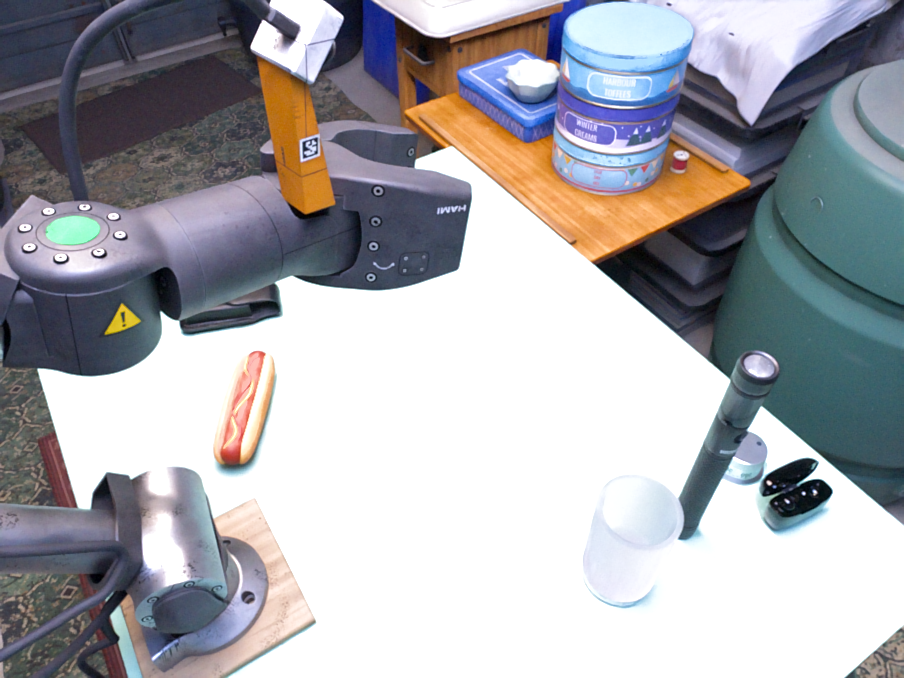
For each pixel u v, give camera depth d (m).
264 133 2.628
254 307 0.861
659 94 1.119
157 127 2.674
